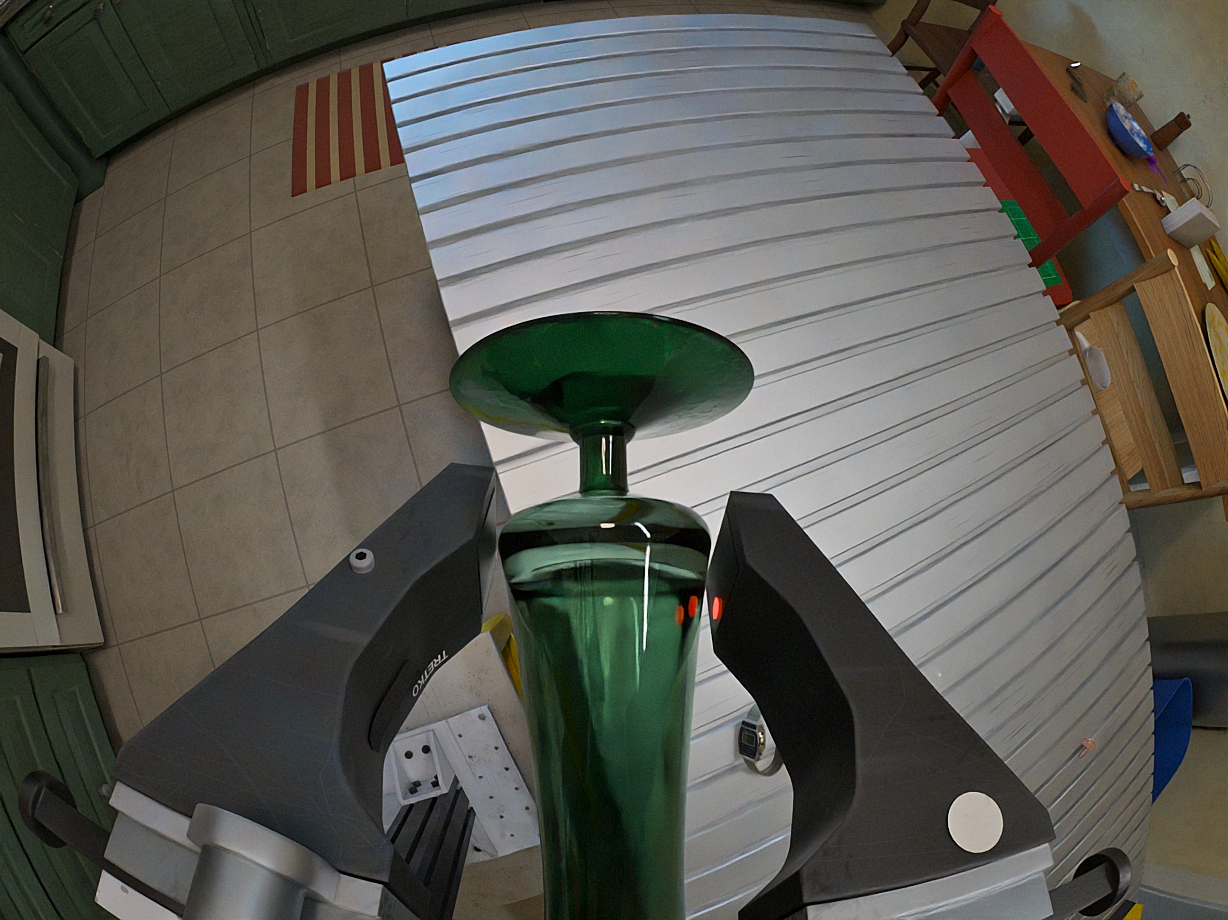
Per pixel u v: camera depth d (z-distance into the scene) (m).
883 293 0.549
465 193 0.507
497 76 0.551
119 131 1.055
